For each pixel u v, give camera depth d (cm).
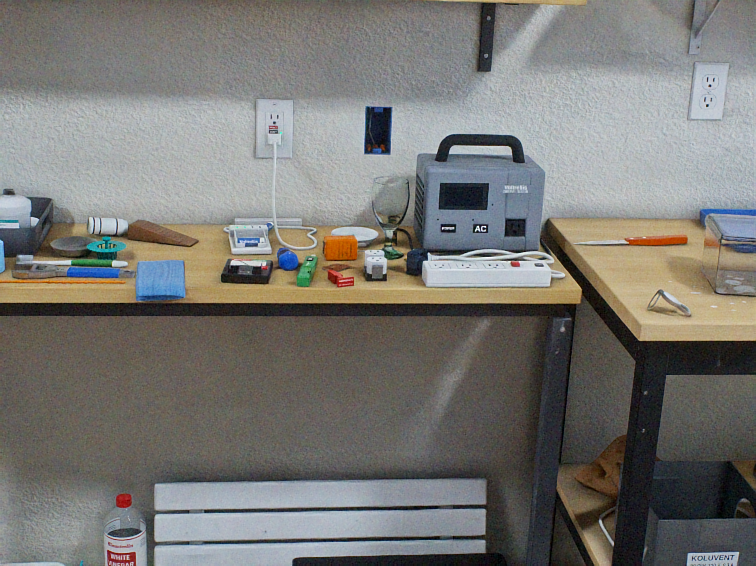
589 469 239.2
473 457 250.9
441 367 243.3
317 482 244.9
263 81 220.4
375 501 246.2
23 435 238.7
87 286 191.0
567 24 222.8
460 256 211.8
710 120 231.6
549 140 229.8
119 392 237.8
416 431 247.5
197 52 217.5
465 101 225.6
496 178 211.5
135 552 239.2
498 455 251.4
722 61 228.2
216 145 223.5
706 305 188.0
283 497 244.0
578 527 222.8
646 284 196.9
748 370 186.8
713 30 226.0
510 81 225.2
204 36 216.6
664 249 216.8
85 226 223.3
